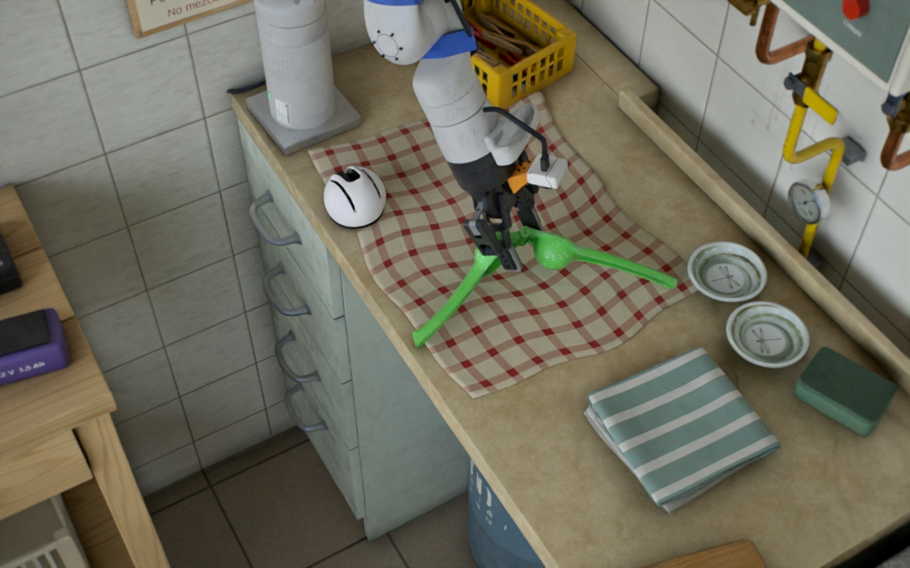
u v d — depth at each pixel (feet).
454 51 4.061
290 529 7.188
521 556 6.184
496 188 4.399
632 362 4.463
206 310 6.438
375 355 5.784
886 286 4.655
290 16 4.756
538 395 4.361
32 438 4.377
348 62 5.618
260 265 6.418
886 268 4.613
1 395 4.428
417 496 7.061
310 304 5.734
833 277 4.933
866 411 4.196
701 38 5.098
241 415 7.287
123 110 5.222
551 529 4.000
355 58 5.637
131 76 5.119
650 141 5.267
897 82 3.194
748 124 5.040
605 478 4.132
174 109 5.368
